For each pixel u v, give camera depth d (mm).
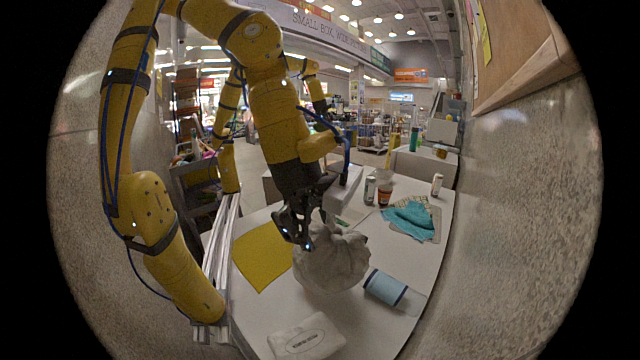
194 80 1701
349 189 192
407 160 1251
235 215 635
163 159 836
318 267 283
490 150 259
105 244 89
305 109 194
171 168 756
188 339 185
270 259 449
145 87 114
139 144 390
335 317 286
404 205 702
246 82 216
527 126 85
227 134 686
